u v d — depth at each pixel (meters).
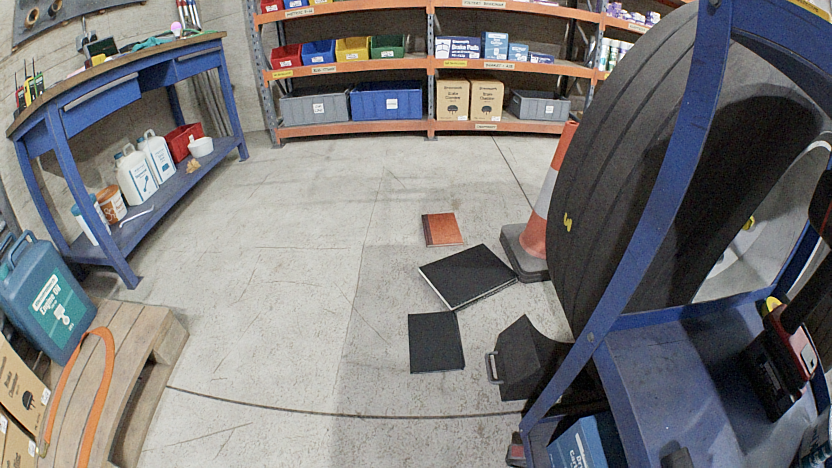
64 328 0.575
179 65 1.246
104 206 1.066
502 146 2.091
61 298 0.583
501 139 2.201
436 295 1.047
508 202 1.507
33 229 0.752
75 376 0.534
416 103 2.076
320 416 0.709
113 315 0.753
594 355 0.322
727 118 0.228
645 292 0.364
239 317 0.962
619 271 0.280
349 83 2.332
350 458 0.624
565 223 0.523
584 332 0.346
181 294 1.033
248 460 0.593
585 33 2.068
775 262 0.509
